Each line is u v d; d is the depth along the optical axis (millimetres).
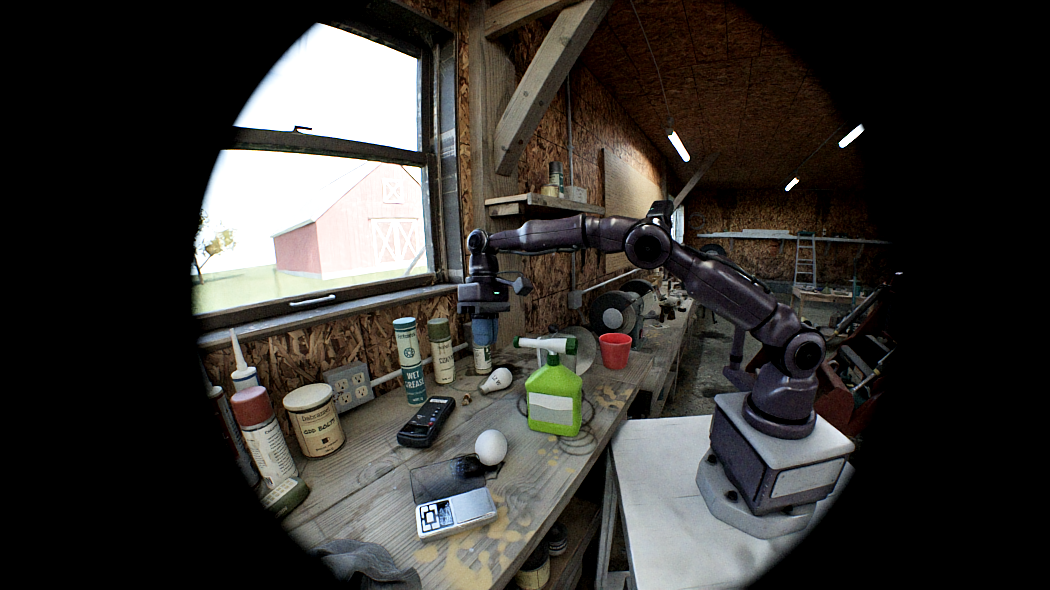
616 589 814
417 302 873
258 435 369
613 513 777
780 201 5944
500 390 812
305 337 598
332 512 377
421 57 891
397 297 805
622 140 2405
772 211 6092
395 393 787
